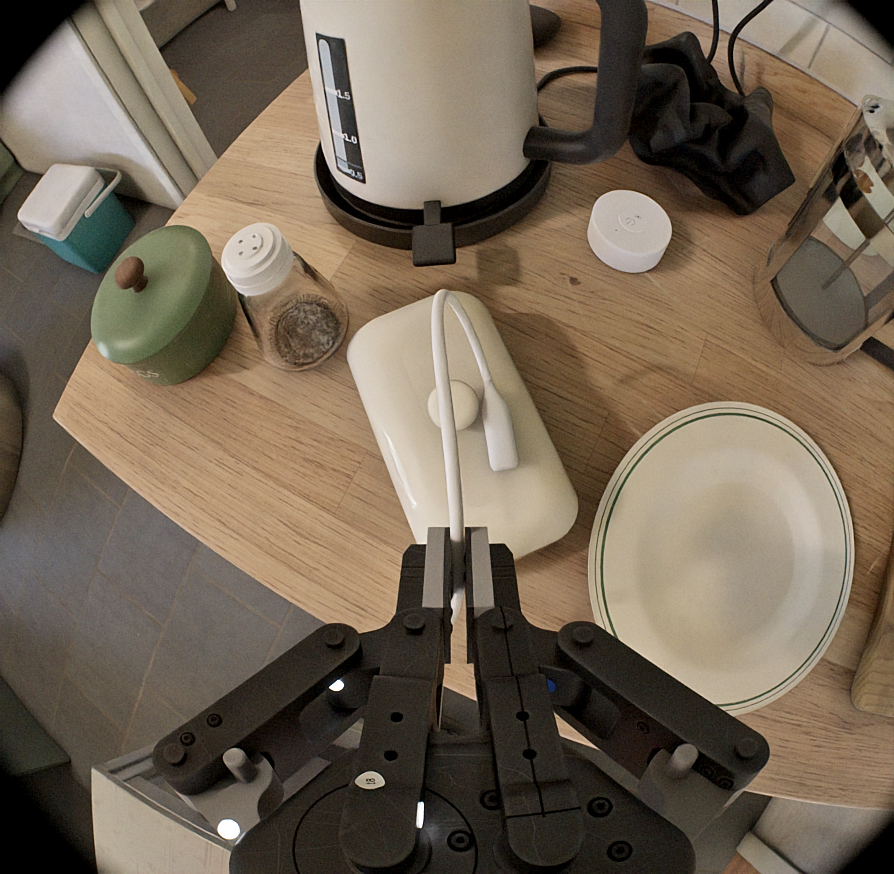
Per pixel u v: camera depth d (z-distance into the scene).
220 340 0.323
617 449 0.304
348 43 0.201
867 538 0.281
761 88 0.321
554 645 0.116
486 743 0.088
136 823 0.359
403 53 0.204
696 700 0.092
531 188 0.330
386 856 0.058
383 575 0.290
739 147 0.309
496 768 0.078
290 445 0.312
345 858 0.062
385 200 0.312
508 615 0.117
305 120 0.390
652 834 0.065
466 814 0.073
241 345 0.331
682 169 0.335
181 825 0.364
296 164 0.374
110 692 1.087
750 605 0.269
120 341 0.271
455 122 0.252
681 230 0.345
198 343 0.303
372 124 0.252
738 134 0.306
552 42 0.414
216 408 0.320
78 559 1.191
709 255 0.339
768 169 0.305
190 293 0.279
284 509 0.301
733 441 0.287
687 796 0.077
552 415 0.311
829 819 0.689
